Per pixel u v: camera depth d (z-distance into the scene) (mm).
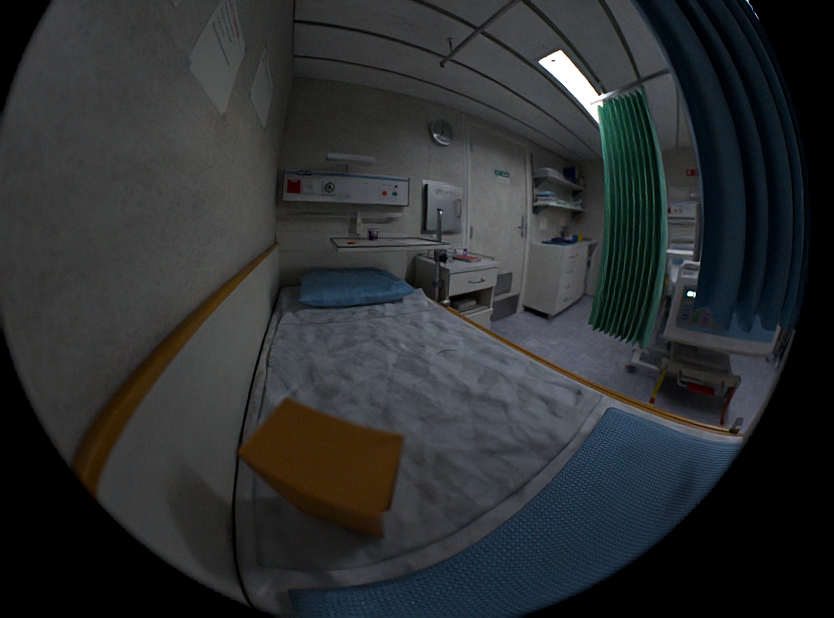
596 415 238
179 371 151
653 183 652
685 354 419
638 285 753
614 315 842
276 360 515
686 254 567
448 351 647
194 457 88
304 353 584
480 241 1923
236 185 517
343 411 369
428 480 198
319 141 1348
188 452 85
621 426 160
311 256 1322
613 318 846
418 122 1640
